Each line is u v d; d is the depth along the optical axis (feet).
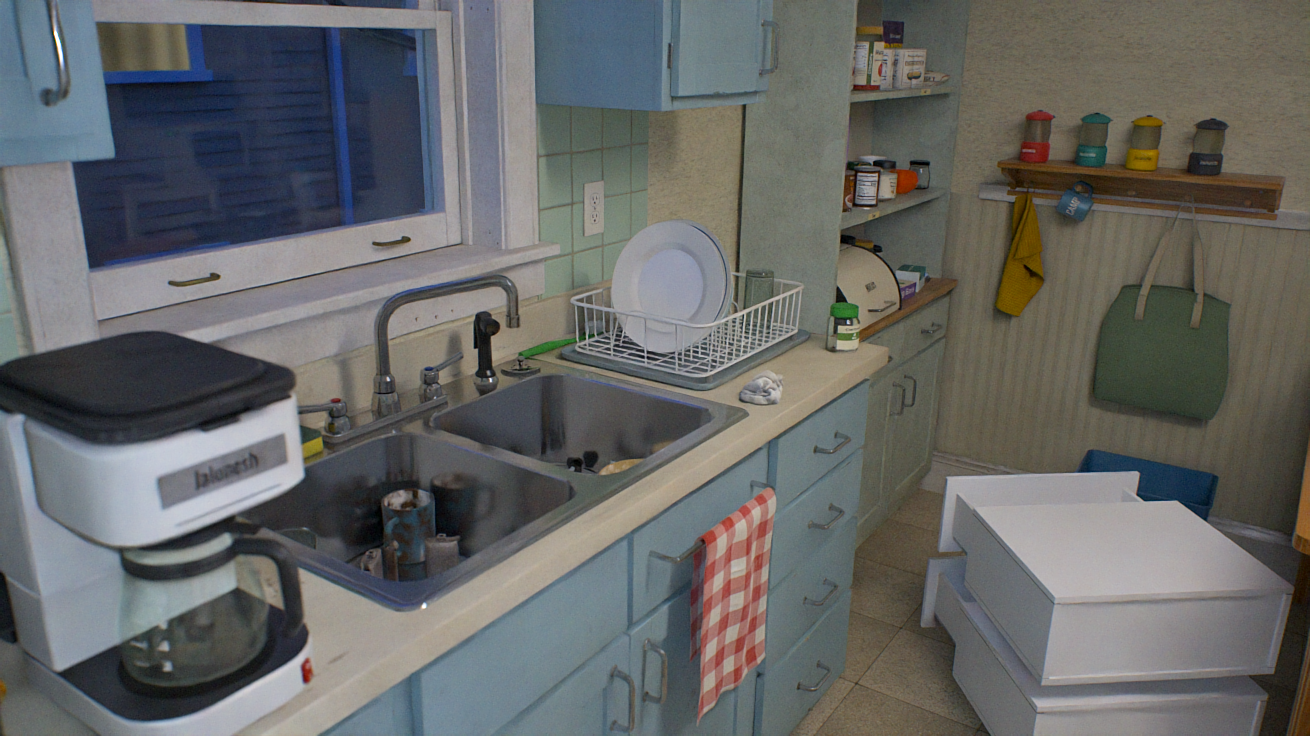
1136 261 9.929
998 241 10.643
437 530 5.364
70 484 2.649
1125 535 7.188
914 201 9.865
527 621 4.140
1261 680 8.320
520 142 6.385
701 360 6.355
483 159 6.388
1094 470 10.509
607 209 7.336
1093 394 10.316
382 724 3.535
